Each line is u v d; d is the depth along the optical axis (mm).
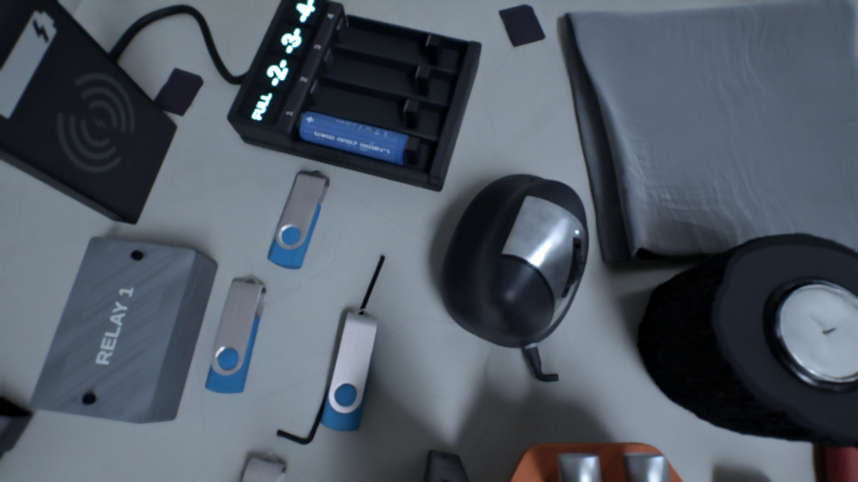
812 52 314
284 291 283
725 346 197
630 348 272
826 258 208
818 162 296
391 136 279
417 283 284
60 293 284
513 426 260
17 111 208
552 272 204
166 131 307
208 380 258
